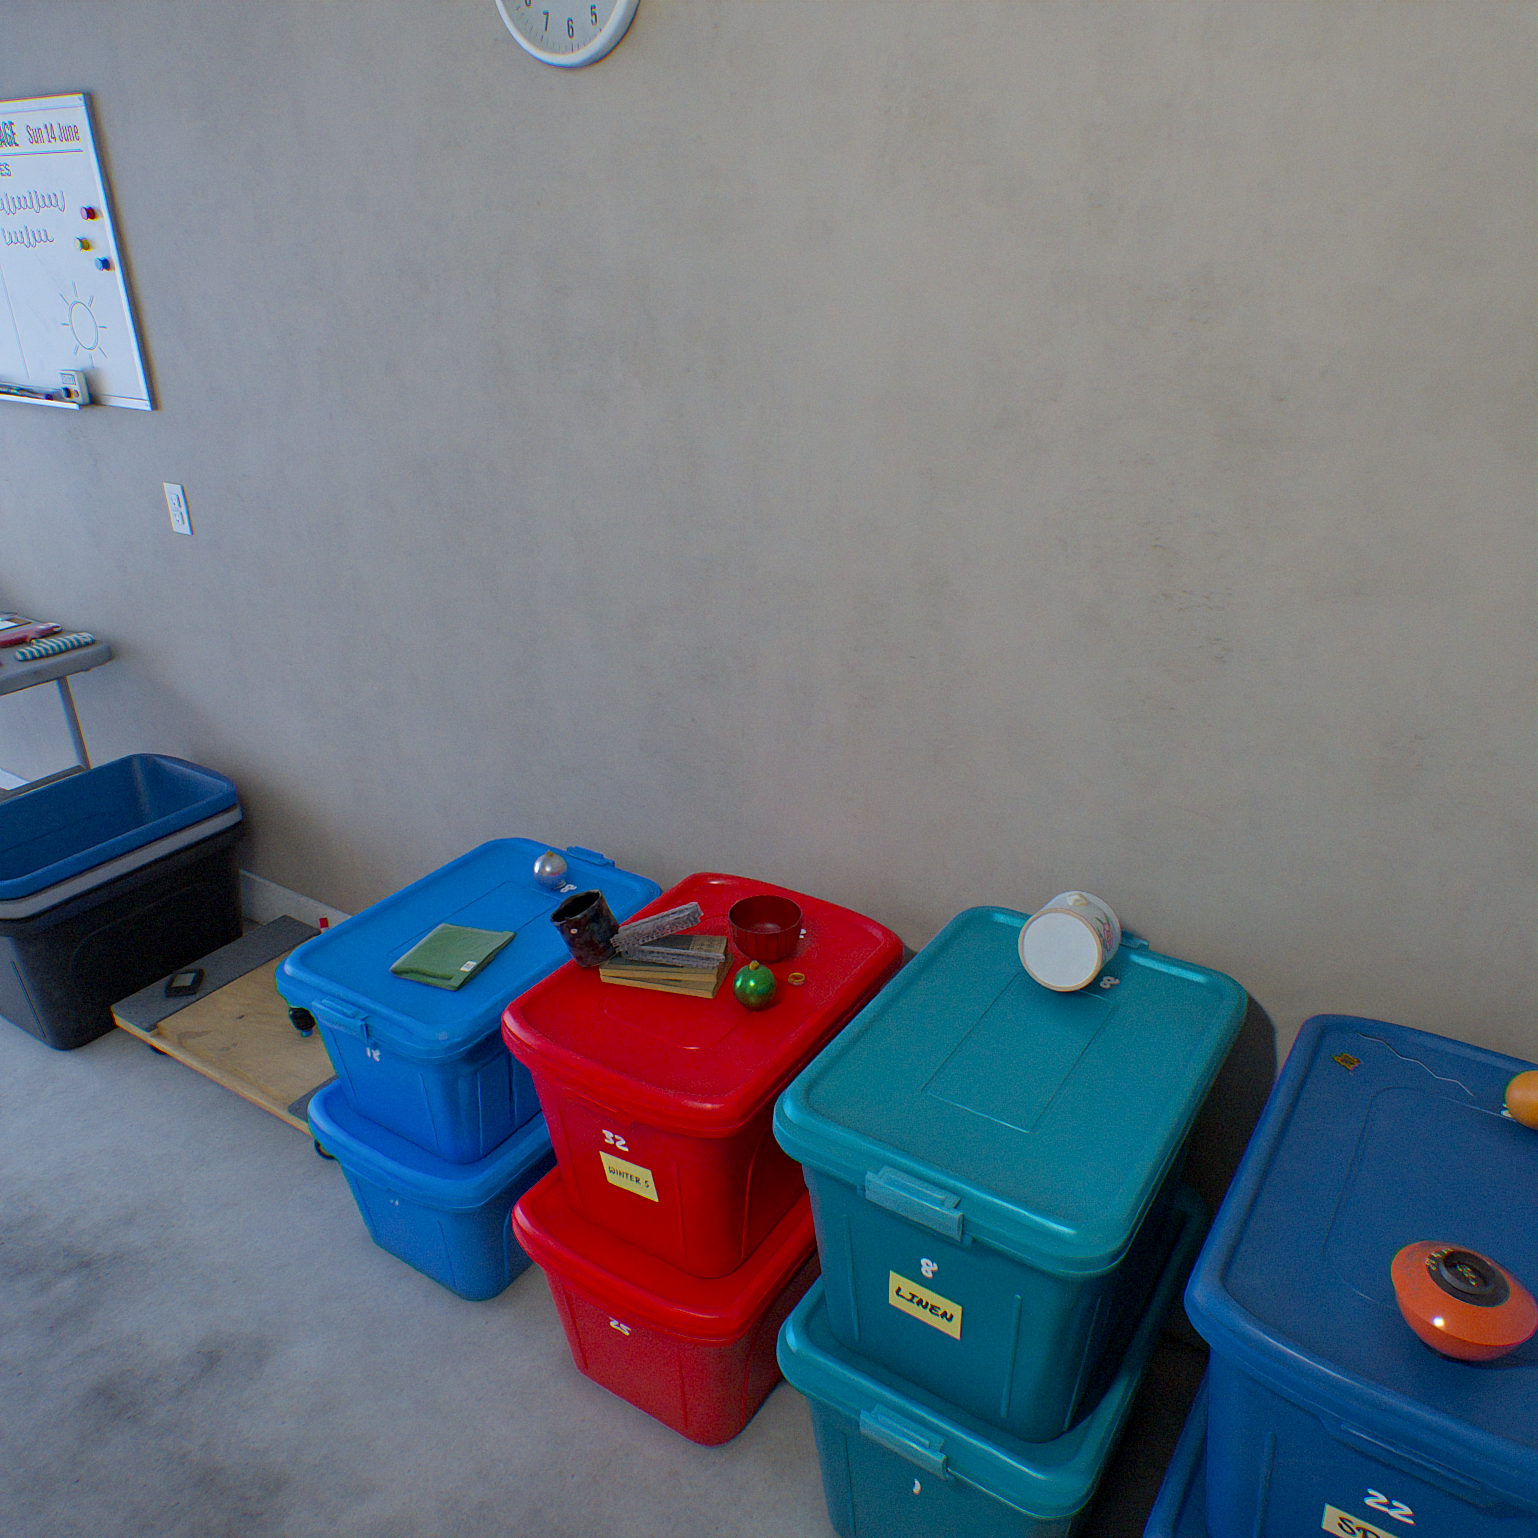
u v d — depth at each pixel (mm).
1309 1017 1739
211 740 3127
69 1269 2238
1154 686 1691
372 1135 2107
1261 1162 1354
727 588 2039
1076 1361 1407
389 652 2597
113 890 2751
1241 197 1421
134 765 3152
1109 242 1518
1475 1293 1101
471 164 2017
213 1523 1802
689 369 1925
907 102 1593
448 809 2679
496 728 2493
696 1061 1675
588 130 1872
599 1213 1854
